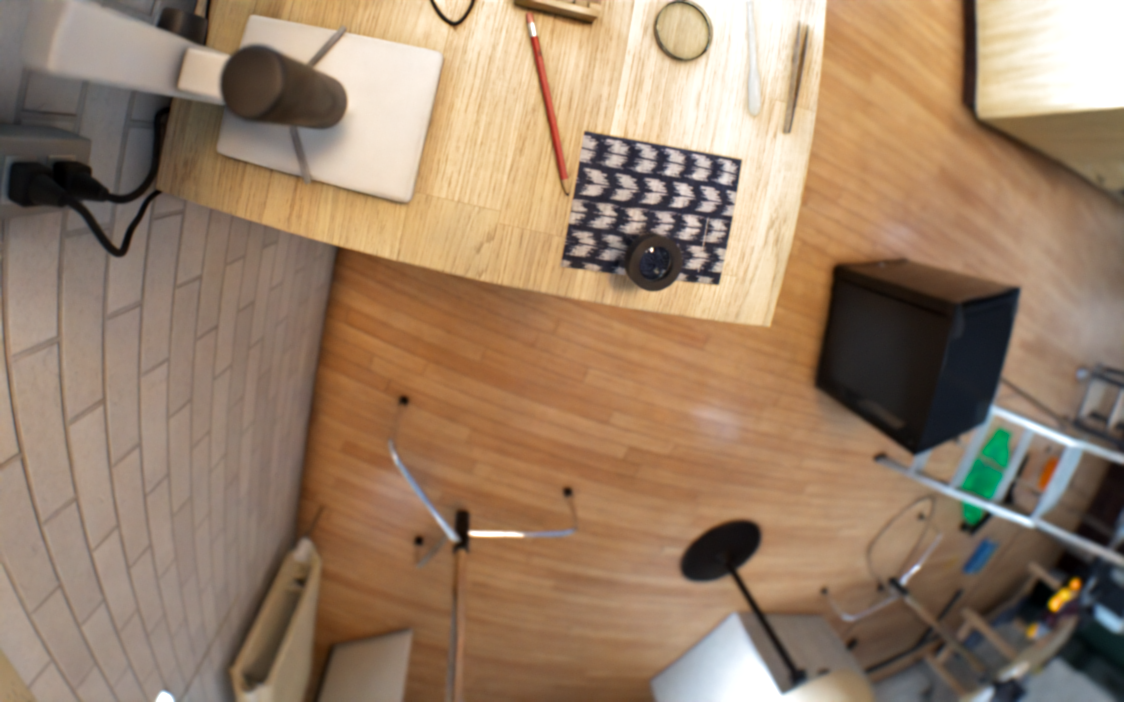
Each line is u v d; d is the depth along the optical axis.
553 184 0.424
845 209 1.324
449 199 0.423
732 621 1.219
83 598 0.257
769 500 1.283
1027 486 0.702
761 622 0.871
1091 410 1.102
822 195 1.326
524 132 0.426
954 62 1.348
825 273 1.316
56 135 0.265
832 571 1.263
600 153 0.425
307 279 1.077
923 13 1.353
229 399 0.704
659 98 0.428
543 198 0.424
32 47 0.164
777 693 0.739
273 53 0.215
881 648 1.217
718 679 0.996
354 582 1.263
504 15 0.430
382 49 0.406
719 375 1.303
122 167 0.389
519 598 1.265
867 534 1.271
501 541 1.277
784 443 1.293
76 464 0.312
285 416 1.045
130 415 0.419
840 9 1.349
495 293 1.310
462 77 0.427
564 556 1.274
